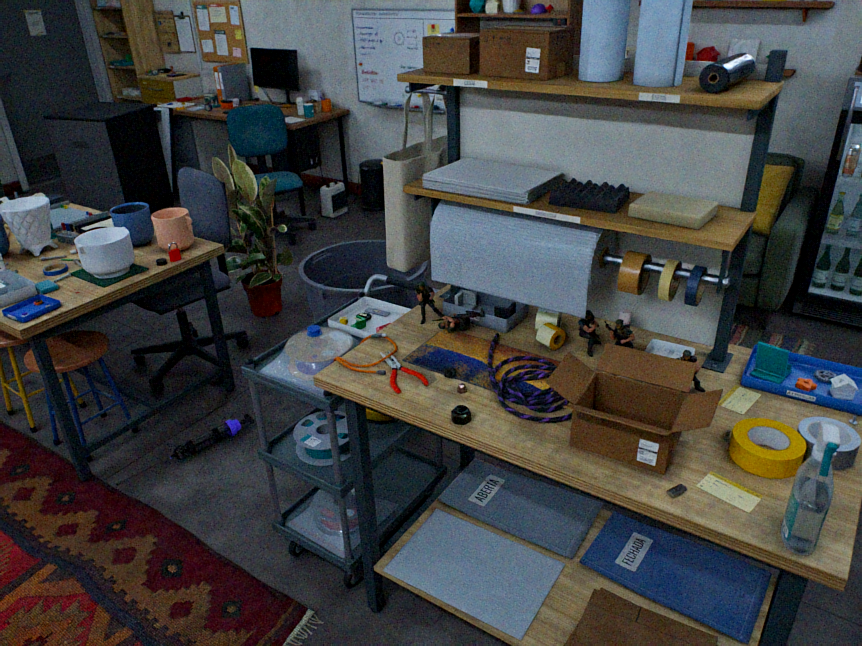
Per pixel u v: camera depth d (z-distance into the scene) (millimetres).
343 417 2300
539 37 1463
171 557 2375
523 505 2227
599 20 1402
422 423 1562
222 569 2322
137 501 2632
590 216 1534
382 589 2129
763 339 3562
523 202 1620
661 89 1360
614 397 1513
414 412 1573
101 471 2804
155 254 2892
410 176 1865
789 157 3742
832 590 2172
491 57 1554
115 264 2633
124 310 4118
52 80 6516
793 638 2026
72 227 3004
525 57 1502
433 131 5274
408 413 1575
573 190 1623
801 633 2040
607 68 1443
